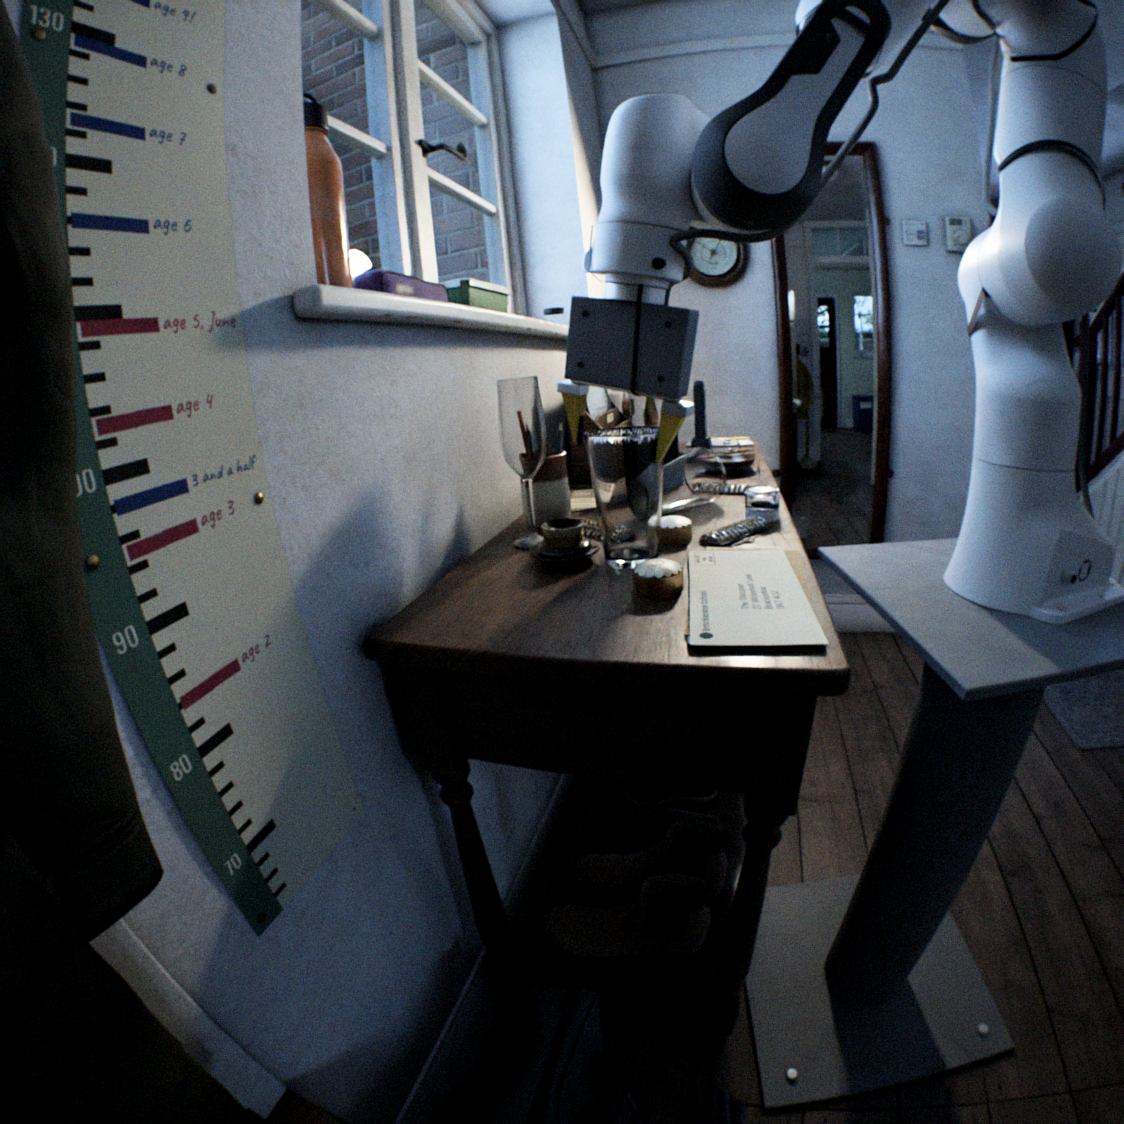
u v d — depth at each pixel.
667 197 0.414
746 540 0.631
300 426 0.428
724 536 0.631
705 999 0.616
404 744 0.580
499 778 0.837
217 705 0.343
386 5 0.726
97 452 0.256
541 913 0.807
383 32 0.738
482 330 0.764
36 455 0.172
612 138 0.405
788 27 1.250
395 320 0.529
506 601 0.538
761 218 0.346
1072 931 0.605
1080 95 0.240
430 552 0.641
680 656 0.401
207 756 0.329
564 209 1.318
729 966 0.530
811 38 0.279
